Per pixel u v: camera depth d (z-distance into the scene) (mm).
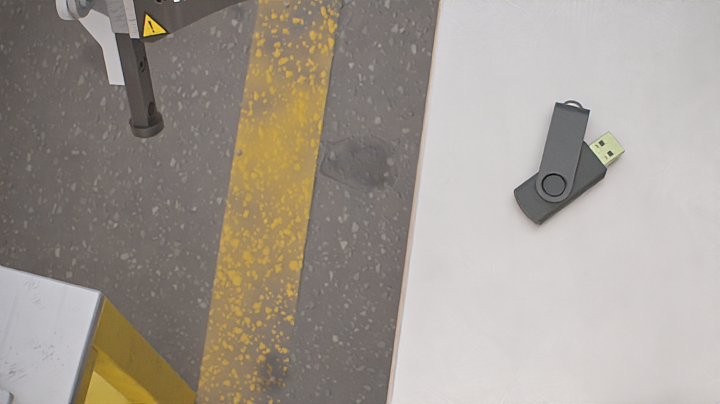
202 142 1667
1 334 1145
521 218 802
